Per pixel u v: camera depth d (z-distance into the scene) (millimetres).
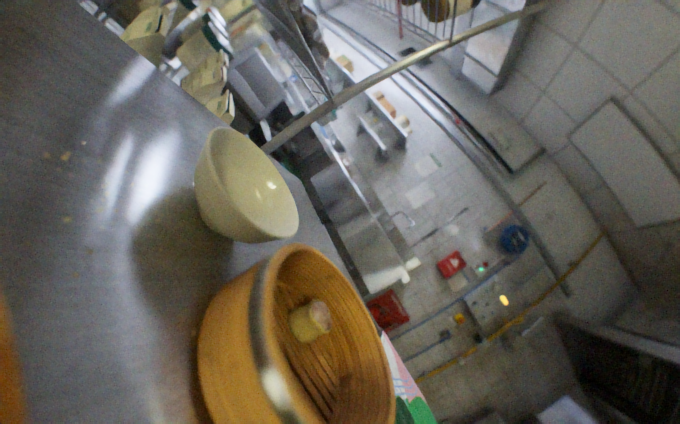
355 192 1654
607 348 966
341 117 2812
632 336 607
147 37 198
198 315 92
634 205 1030
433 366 1638
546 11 1016
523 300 1609
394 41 3118
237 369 62
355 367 154
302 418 51
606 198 1346
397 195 2282
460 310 1759
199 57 541
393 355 334
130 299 61
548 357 1333
